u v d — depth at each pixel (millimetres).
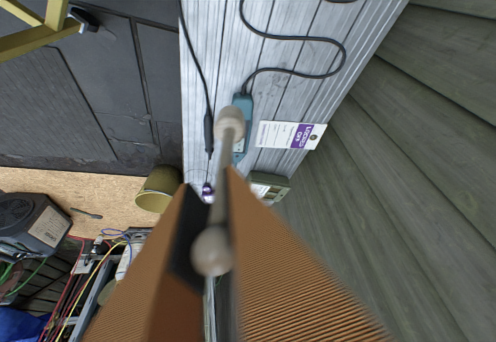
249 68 287
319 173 615
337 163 531
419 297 302
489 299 229
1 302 1518
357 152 459
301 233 678
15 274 1854
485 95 253
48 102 798
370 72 456
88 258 1925
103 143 990
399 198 348
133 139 994
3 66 683
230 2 227
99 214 1558
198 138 387
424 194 313
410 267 321
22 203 1183
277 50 270
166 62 720
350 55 283
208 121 335
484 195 243
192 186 66
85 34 636
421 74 334
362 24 255
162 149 1066
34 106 808
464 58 281
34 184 1202
